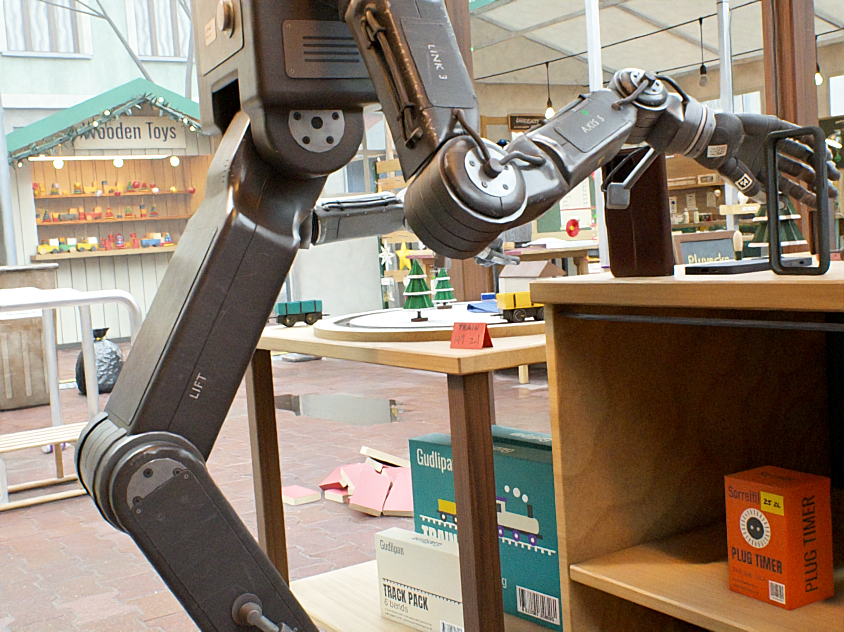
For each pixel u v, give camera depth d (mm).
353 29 1004
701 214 9170
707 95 9496
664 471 1459
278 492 2116
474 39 9216
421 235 929
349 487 3677
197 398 1108
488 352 1447
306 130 1130
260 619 1081
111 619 2653
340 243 8481
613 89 1094
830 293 968
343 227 1690
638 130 1112
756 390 1560
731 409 1531
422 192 913
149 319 1241
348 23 1010
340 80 1123
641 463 1434
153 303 1261
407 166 945
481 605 1476
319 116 1136
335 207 1670
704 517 1506
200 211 1253
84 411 6303
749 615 1153
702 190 9454
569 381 1359
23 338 6538
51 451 5006
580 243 6283
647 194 1225
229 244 1116
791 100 1638
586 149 1010
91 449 1158
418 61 946
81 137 10323
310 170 1135
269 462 2103
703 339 1495
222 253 1113
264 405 2094
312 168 1136
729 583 1233
